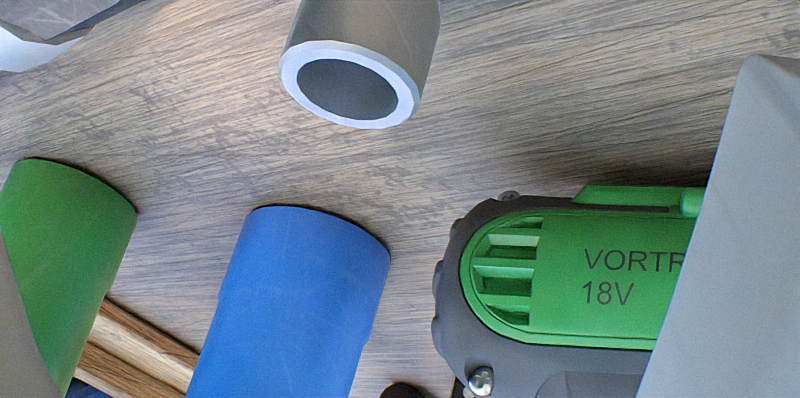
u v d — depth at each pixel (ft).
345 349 0.978
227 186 1.046
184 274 1.323
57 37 0.691
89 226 1.100
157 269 1.340
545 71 0.713
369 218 1.009
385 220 1.002
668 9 0.612
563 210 0.748
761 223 0.279
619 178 0.802
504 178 0.861
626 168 0.786
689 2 0.599
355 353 0.995
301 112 0.871
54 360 1.043
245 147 0.959
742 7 0.584
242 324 0.968
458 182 0.891
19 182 1.117
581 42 0.671
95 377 1.641
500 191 0.882
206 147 0.984
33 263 1.060
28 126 1.073
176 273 1.330
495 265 0.728
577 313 0.691
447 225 0.970
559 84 0.721
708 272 0.319
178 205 1.129
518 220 0.752
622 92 0.703
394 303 1.187
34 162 1.126
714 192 0.322
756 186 0.286
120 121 0.993
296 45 0.566
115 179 1.122
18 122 1.073
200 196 1.089
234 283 1.008
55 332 1.048
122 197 1.140
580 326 0.689
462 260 0.741
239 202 1.071
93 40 0.874
